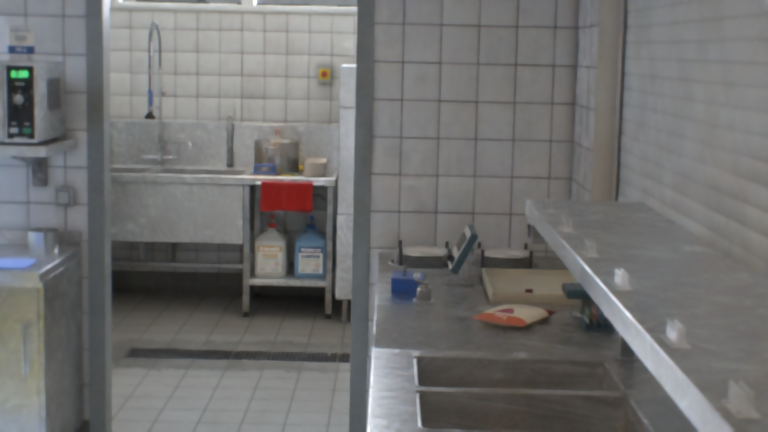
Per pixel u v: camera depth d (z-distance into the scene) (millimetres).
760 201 2812
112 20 8488
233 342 7324
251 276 8097
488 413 3062
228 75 8534
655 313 1941
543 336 3672
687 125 3519
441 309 4022
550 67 5040
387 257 5002
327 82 8473
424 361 3399
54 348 4735
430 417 3064
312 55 8512
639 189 4179
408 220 5125
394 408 2901
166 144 8472
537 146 5082
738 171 2995
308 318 8019
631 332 1901
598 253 2512
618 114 4518
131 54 8517
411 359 3364
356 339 5185
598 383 3400
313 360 6961
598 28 4524
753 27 2897
